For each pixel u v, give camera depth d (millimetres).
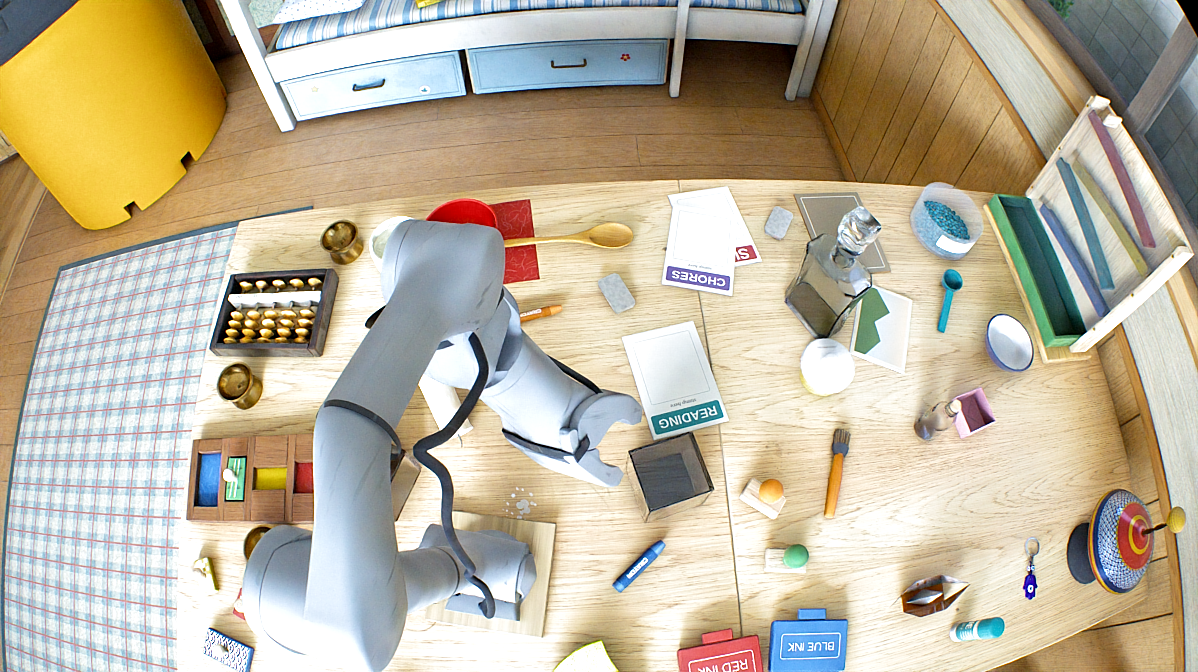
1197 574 528
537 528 739
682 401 815
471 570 446
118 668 1248
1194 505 564
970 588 689
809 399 816
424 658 676
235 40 2321
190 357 1690
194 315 1757
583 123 2066
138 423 1592
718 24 1855
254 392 815
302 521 733
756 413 809
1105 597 654
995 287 896
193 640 666
